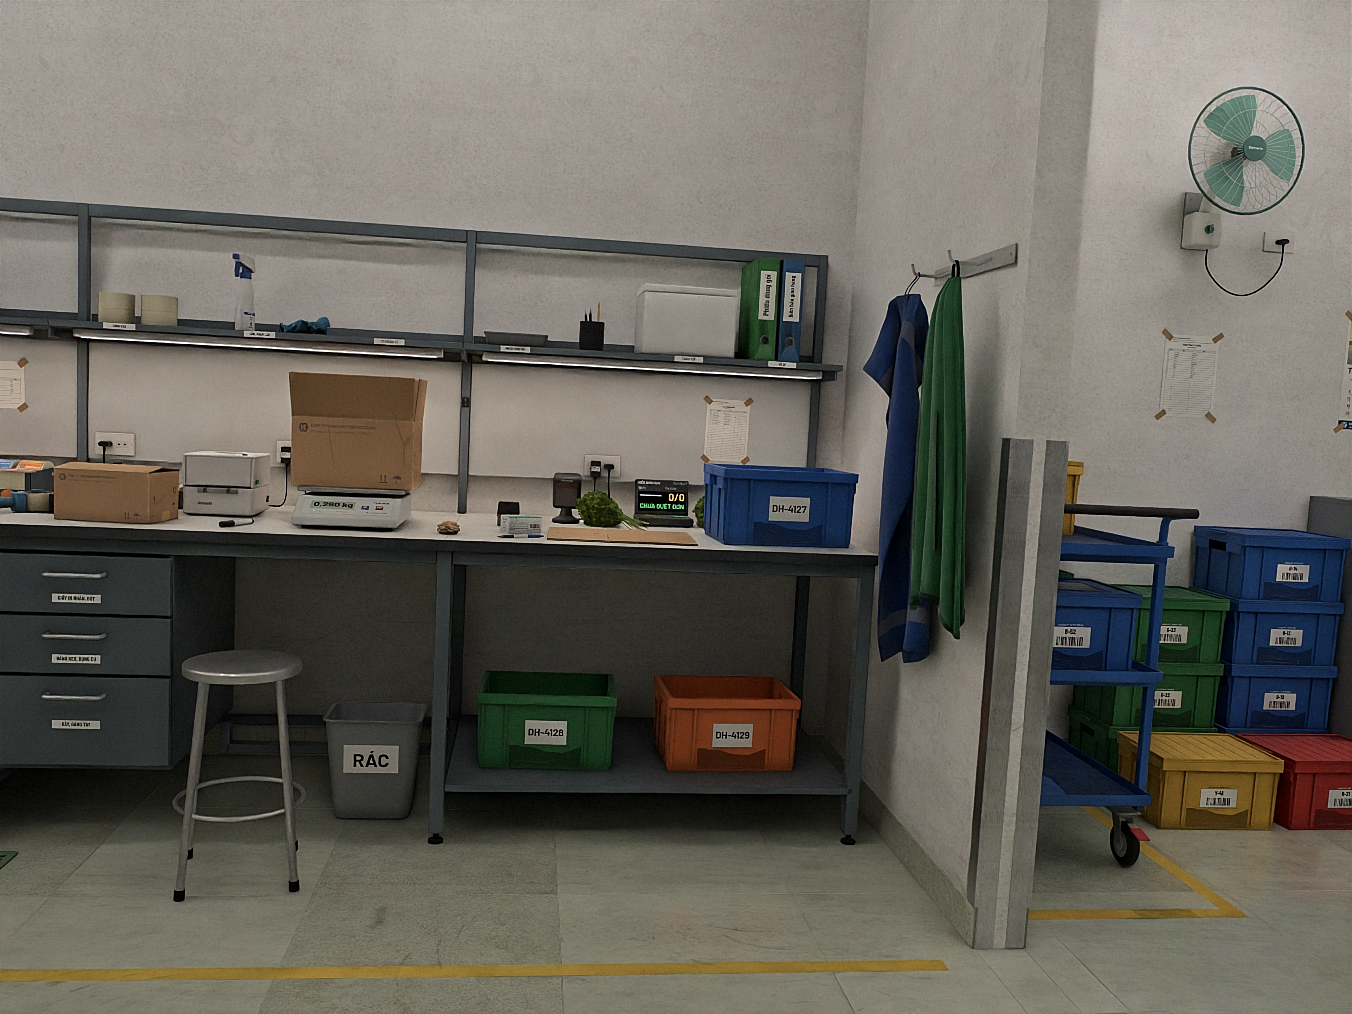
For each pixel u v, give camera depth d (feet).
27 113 11.512
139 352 11.714
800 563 10.352
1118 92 12.930
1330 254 13.446
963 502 8.533
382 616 12.448
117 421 11.751
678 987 7.835
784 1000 7.732
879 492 11.458
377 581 12.405
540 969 7.983
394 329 12.173
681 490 12.286
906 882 9.850
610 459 12.404
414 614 12.490
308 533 9.776
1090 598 10.211
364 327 12.132
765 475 10.537
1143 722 10.474
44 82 11.505
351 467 10.415
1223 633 12.892
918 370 9.790
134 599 9.600
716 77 12.347
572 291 12.372
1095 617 10.276
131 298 11.248
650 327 11.574
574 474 11.817
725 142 12.426
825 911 9.179
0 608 9.471
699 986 7.864
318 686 12.433
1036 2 8.216
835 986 7.960
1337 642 13.112
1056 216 8.177
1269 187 13.269
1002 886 8.626
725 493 10.533
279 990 7.517
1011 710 8.491
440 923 8.615
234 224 11.693
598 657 12.796
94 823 10.219
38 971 7.587
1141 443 13.372
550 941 8.416
